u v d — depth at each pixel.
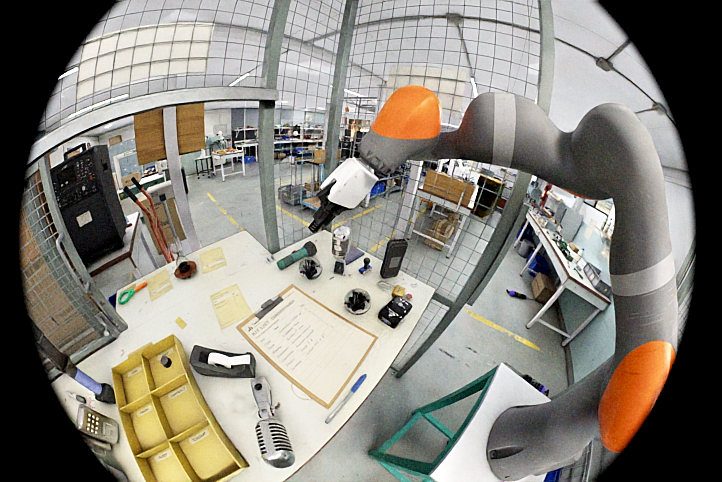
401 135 0.312
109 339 0.175
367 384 0.351
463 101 2.291
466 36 0.671
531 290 1.979
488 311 1.657
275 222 0.654
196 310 0.413
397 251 0.606
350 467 0.547
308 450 0.207
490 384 0.374
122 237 0.567
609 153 0.078
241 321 0.431
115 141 2.000
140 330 0.277
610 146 0.072
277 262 0.615
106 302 0.182
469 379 1.047
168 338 0.281
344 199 0.411
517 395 0.315
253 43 0.997
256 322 0.437
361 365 0.391
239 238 0.749
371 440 0.706
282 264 0.616
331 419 0.268
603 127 0.072
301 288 0.576
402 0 0.485
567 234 1.778
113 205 0.492
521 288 2.009
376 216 3.277
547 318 1.519
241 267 0.605
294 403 0.289
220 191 3.576
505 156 0.220
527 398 0.295
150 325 0.307
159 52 0.121
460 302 0.617
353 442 0.689
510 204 0.410
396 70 0.456
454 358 1.217
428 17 0.592
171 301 0.403
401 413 0.863
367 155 0.350
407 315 0.536
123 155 1.391
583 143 0.121
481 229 3.551
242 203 3.125
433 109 0.279
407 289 0.632
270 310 0.478
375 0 0.521
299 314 0.488
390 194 4.502
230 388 0.276
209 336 0.364
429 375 1.101
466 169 3.225
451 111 0.423
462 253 2.605
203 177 4.527
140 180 1.908
